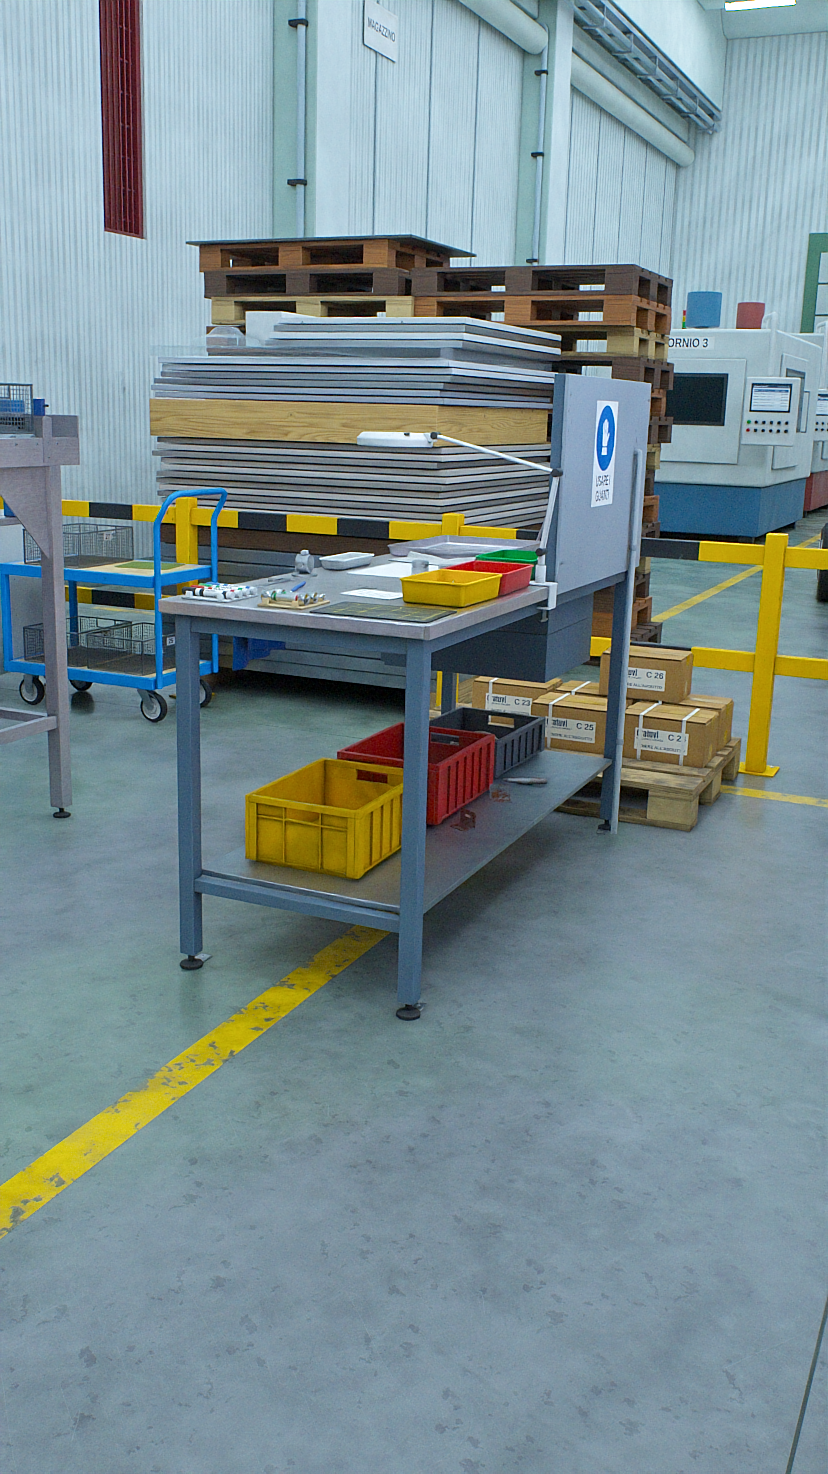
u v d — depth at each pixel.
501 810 3.635
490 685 5.052
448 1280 2.038
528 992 3.062
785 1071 2.723
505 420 6.123
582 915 3.542
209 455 5.911
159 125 9.544
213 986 3.047
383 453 5.568
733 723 5.824
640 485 4.005
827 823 4.412
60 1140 2.394
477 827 3.481
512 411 6.191
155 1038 2.790
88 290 9.065
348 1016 2.916
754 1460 1.699
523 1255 2.104
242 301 7.324
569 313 7.282
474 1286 2.026
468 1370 1.847
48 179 8.572
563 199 16.287
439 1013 2.943
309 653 5.908
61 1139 2.397
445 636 2.822
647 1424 1.756
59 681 4.134
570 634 3.942
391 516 5.620
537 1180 2.311
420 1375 1.835
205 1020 2.878
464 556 3.832
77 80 8.702
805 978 3.180
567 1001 3.021
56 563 4.051
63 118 8.618
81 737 5.268
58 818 4.239
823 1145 2.447
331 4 10.723
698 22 19.828
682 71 19.385
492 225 15.375
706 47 20.428
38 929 3.346
